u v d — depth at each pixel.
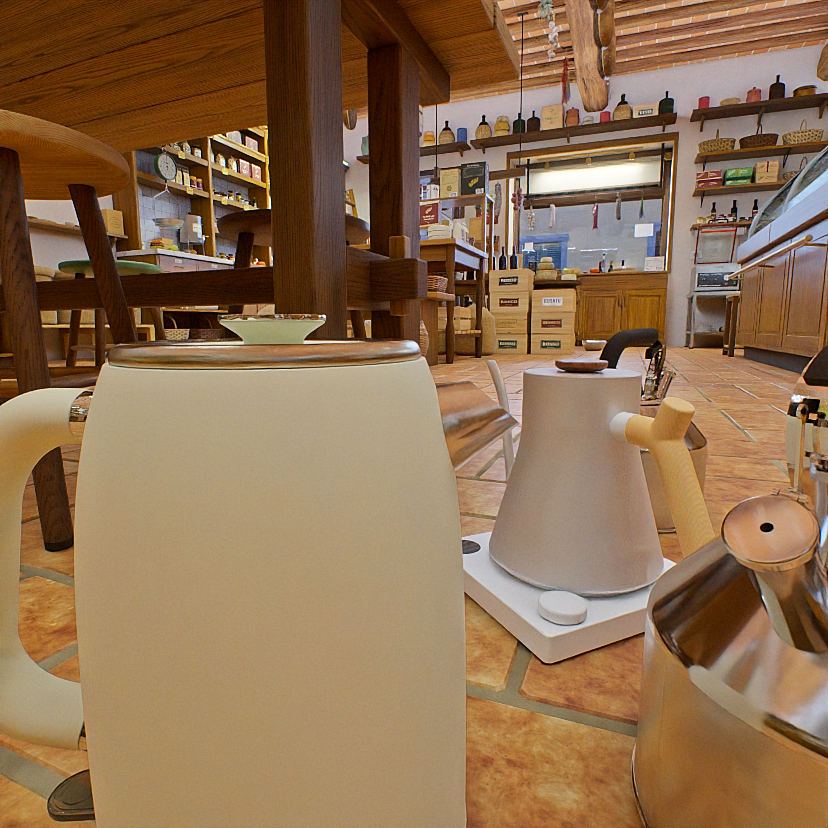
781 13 4.698
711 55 5.443
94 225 0.705
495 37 0.869
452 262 3.280
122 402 0.149
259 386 0.143
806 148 5.343
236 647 0.140
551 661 0.362
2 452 0.188
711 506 0.683
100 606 0.151
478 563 0.472
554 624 0.373
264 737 0.144
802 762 0.169
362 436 0.152
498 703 0.327
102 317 1.694
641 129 6.049
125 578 0.144
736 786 0.189
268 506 0.140
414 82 0.845
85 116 1.176
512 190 6.868
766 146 5.380
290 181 0.603
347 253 0.682
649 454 0.581
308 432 0.145
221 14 0.797
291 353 0.148
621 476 0.415
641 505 0.422
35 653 0.377
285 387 0.145
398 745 0.162
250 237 1.062
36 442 0.190
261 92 1.070
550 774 0.273
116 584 0.146
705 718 0.200
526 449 0.447
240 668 0.141
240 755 0.144
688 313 6.072
